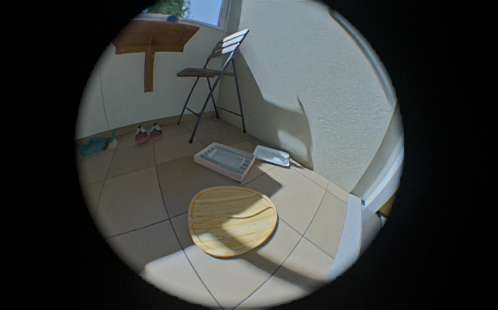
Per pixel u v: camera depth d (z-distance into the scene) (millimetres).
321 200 377
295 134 624
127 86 534
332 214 306
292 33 417
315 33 327
